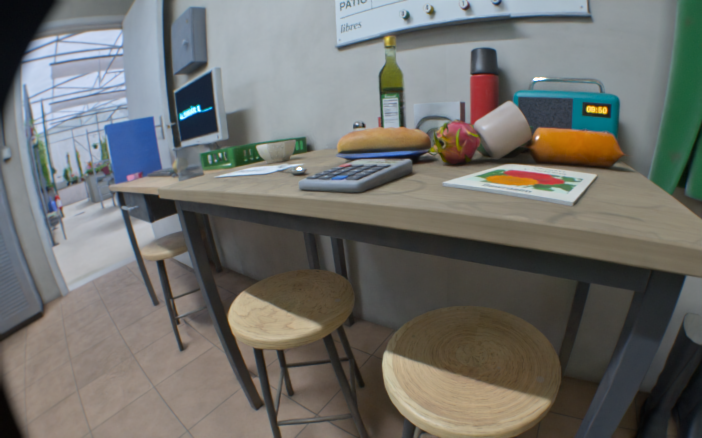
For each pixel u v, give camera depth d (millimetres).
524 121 466
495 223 238
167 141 1503
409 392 424
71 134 7506
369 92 941
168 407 834
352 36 876
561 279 859
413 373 460
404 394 421
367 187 338
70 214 5229
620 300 784
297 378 1025
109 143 1082
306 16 935
